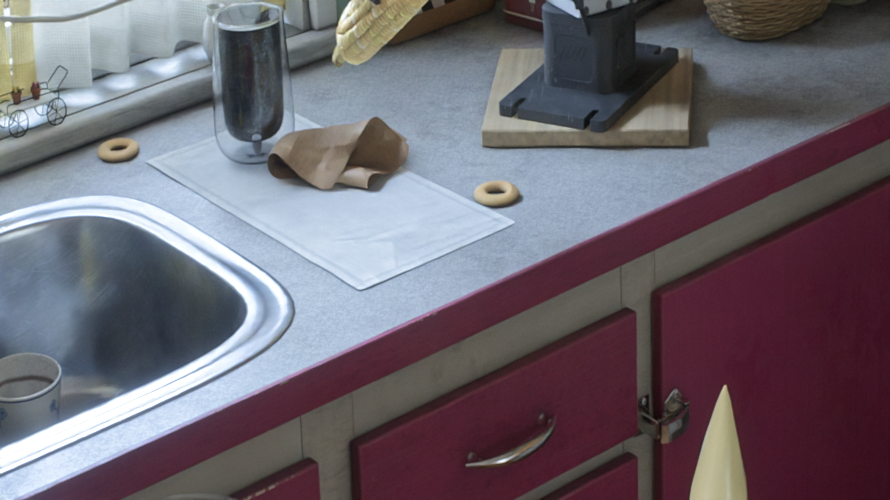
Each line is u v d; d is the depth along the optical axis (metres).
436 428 2.060
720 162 2.279
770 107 2.399
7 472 1.814
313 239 2.170
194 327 2.162
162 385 1.928
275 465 1.968
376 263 2.115
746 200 2.267
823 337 2.400
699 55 2.543
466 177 2.281
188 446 1.874
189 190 2.292
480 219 2.189
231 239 2.183
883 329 2.466
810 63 2.504
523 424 2.132
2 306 2.235
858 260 2.413
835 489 2.468
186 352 2.181
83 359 2.278
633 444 2.263
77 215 2.251
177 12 2.540
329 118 2.439
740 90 2.445
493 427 2.107
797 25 2.589
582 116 2.325
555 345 2.150
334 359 1.959
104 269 2.255
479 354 2.100
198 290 2.146
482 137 2.342
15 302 2.242
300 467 1.971
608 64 2.368
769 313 2.333
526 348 2.138
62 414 2.250
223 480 1.934
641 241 2.179
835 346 2.417
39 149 2.371
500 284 2.069
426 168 2.306
